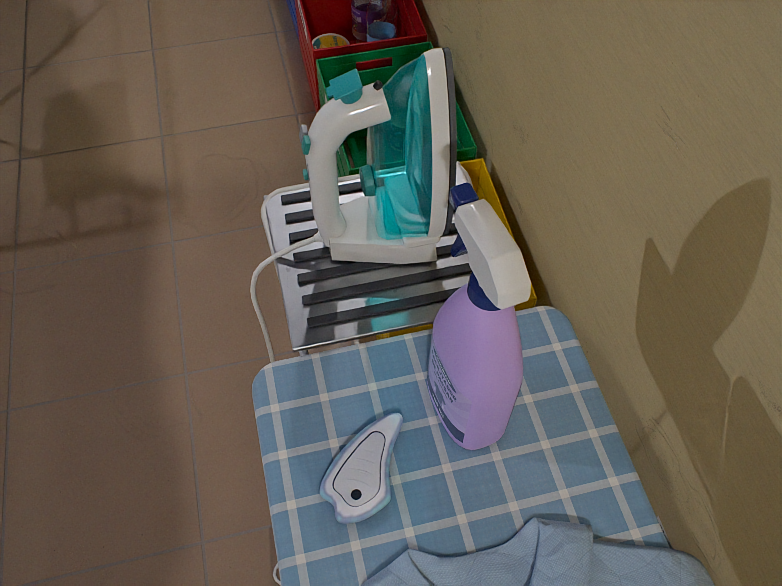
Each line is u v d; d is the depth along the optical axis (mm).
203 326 1802
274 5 2506
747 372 900
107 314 1818
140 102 2236
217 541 1518
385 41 1947
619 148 1109
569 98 1247
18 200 2019
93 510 1551
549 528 659
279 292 1860
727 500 1003
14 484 1580
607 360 1305
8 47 2370
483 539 664
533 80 1388
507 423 702
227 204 2018
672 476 1148
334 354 767
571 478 696
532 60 1373
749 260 854
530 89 1411
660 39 944
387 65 2015
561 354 770
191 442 1638
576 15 1162
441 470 699
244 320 1813
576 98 1221
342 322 799
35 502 1559
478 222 527
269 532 1530
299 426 722
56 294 1849
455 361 608
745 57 792
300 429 721
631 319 1181
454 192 546
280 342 1780
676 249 1006
